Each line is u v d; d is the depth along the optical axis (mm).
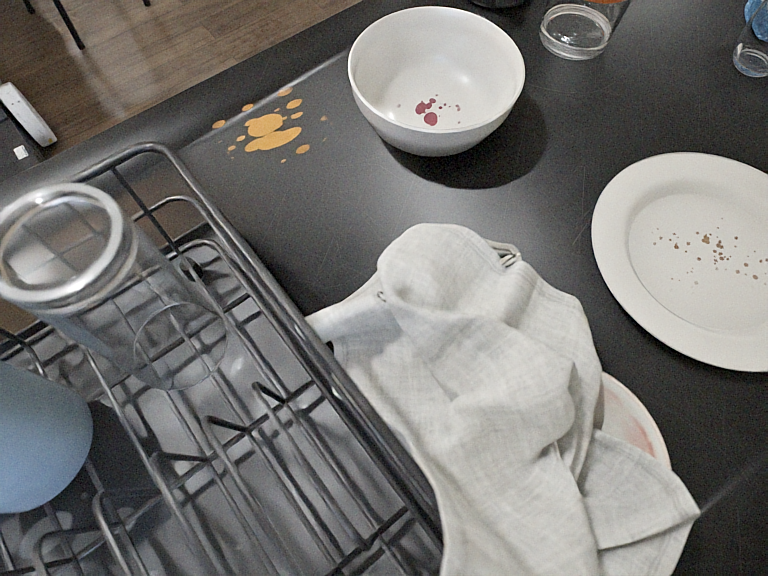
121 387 350
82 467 327
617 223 396
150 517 314
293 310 242
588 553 234
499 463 278
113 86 1732
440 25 448
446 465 266
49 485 285
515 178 437
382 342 314
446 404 304
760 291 384
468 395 274
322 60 499
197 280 361
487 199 427
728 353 350
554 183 435
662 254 397
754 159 448
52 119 1665
